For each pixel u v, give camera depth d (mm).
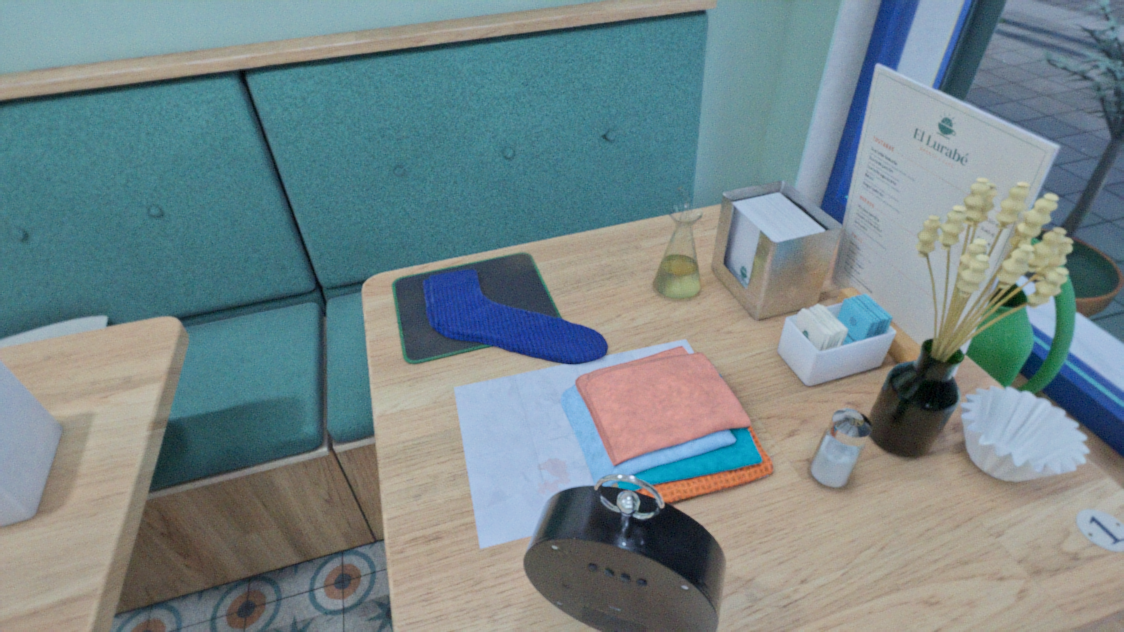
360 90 1081
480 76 1126
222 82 1015
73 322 1135
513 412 682
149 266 1153
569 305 821
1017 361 898
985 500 578
